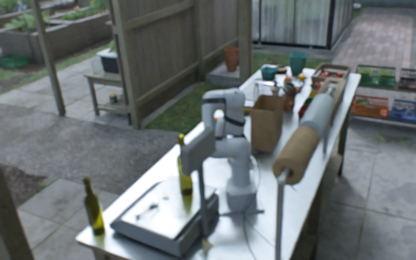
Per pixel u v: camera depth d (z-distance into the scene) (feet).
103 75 13.919
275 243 4.014
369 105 12.726
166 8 14.390
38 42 20.999
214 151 4.352
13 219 4.614
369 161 11.182
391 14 29.083
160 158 11.843
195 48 17.192
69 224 9.287
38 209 9.855
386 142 12.112
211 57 18.539
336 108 7.201
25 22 21.649
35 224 9.341
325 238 8.499
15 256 4.731
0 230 4.474
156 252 4.466
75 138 13.273
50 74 14.296
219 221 4.897
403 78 11.878
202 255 4.394
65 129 13.934
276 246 4.027
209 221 4.839
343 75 9.164
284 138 6.758
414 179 10.307
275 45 22.176
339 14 21.835
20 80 19.062
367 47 21.549
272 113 6.013
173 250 4.322
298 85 9.000
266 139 6.273
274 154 6.293
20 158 12.214
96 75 13.947
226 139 4.800
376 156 11.408
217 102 4.863
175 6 14.882
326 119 4.795
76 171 11.390
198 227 4.585
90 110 15.366
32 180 11.062
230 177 5.240
